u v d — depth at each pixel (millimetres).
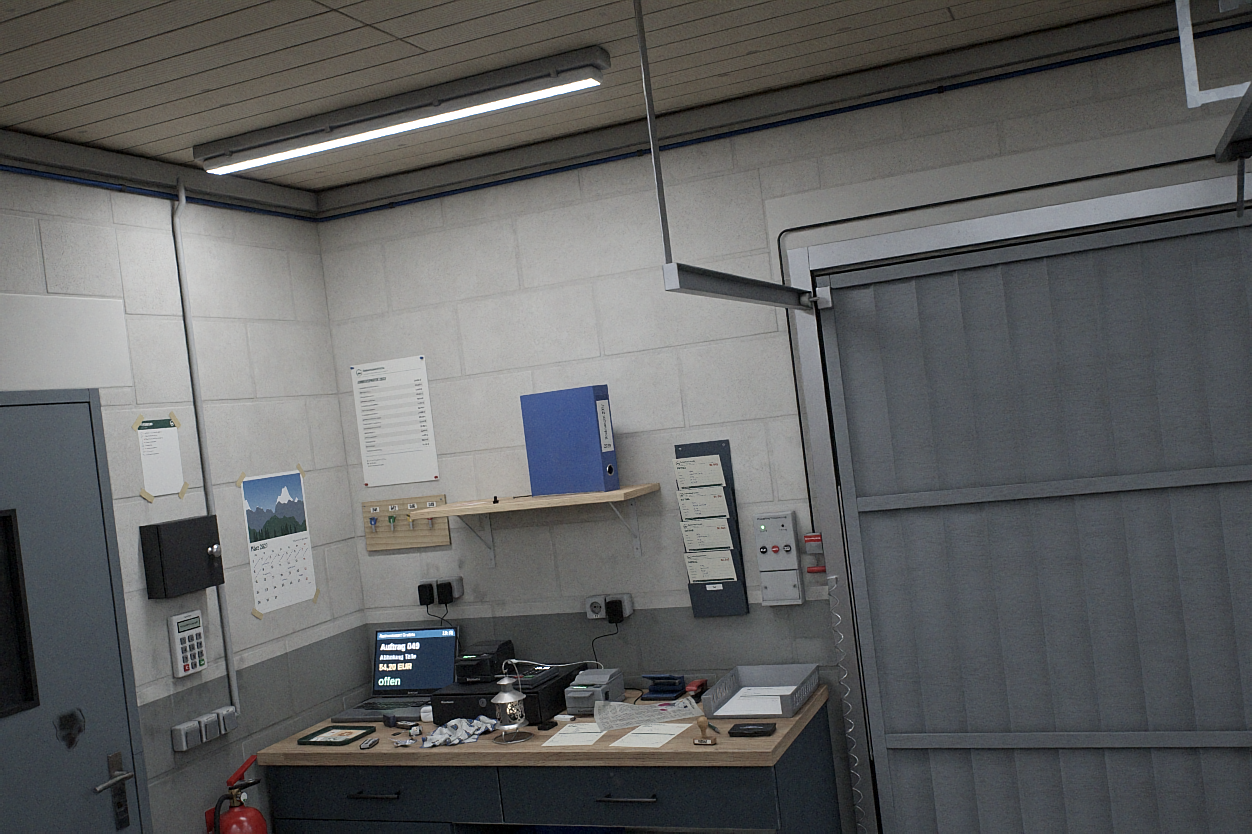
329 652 3922
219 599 3468
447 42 2701
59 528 2988
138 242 3338
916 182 3348
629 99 3386
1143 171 3128
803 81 3420
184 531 3276
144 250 3355
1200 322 3068
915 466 3366
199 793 3321
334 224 4092
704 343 3611
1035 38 3174
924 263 3307
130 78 2685
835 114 3425
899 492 3380
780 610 3561
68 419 3051
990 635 3311
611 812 3128
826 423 3434
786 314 3493
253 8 2356
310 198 4032
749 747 2971
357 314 4075
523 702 3442
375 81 2928
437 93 3013
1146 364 3127
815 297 3405
